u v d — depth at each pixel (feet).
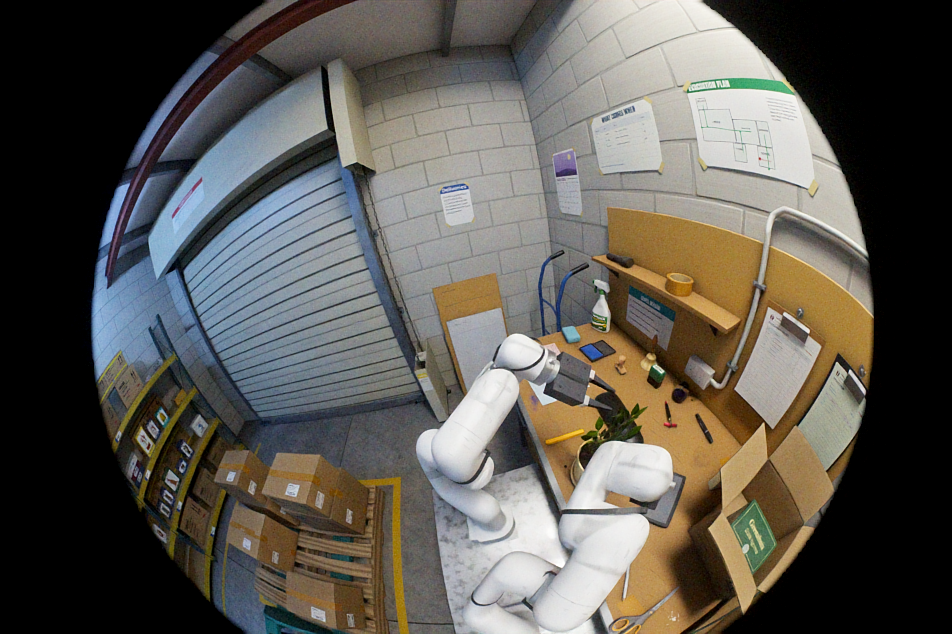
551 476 1.958
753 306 1.171
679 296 1.980
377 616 1.576
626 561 0.464
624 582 0.832
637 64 1.174
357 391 6.747
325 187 4.212
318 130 2.662
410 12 1.398
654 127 1.647
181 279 3.506
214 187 2.279
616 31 0.942
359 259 5.155
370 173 4.358
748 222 1.082
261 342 5.442
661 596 0.539
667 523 1.110
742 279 1.286
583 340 3.707
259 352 5.567
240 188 2.759
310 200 4.252
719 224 1.452
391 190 4.741
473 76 3.595
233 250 4.089
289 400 6.483
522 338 1.504
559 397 1.497
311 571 2.190
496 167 4.896
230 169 2.284
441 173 4.772
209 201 2.370
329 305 5.469
